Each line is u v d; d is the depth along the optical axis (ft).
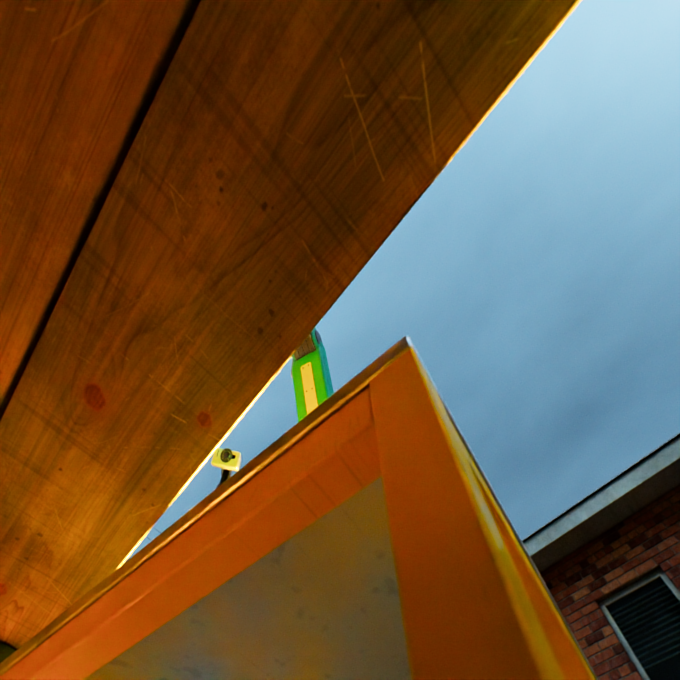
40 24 0.725
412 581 0.331
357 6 0.715
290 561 0.873
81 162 0.829
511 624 0.255
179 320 0.994
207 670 1.083
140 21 0.724
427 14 0.721
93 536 1.360
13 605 1.539
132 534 1.356
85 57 0.748
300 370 2.390
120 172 0.840
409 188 0.856
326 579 0.903
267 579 0.902
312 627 0.991
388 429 0.515
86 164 0.831
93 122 0.796
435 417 0.460
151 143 0.814
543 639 0.292
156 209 0.873
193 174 0.841
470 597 0.287
